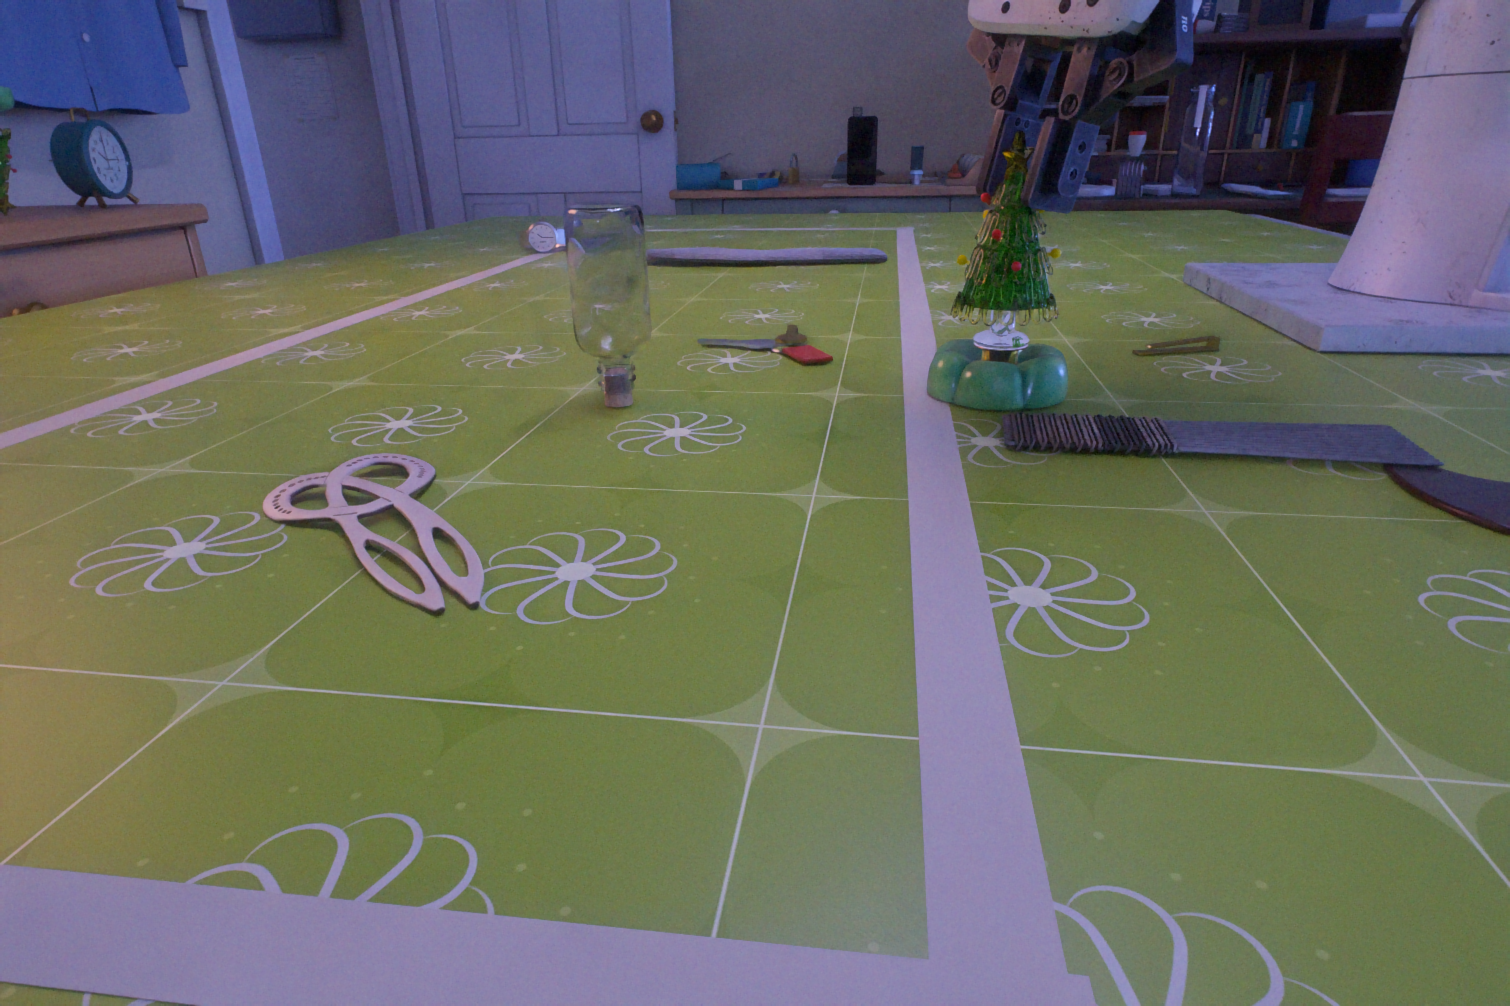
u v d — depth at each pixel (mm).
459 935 154
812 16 2532
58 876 168
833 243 1117
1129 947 149
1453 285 571
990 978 144
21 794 191
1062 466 363
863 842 173
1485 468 351
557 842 174
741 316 678
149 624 258
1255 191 1873
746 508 329
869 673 227
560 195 2625
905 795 185
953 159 2631
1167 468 358
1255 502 324
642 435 412
